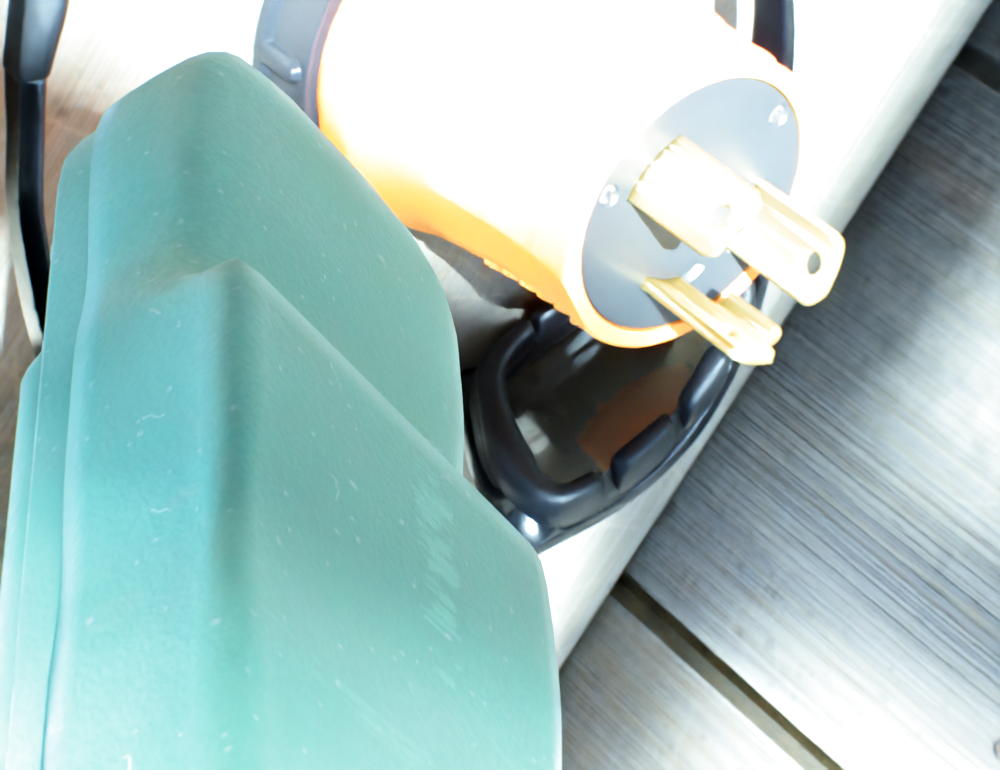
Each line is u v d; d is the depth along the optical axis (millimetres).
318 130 164
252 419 126
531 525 477
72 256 146
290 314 136
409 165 408
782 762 550
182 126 148
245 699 112
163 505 124
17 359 427
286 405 130
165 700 114
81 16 398
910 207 557
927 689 533
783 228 403
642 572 583
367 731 120
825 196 542
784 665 556
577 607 567
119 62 407
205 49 416
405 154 408
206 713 112
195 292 134
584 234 386
